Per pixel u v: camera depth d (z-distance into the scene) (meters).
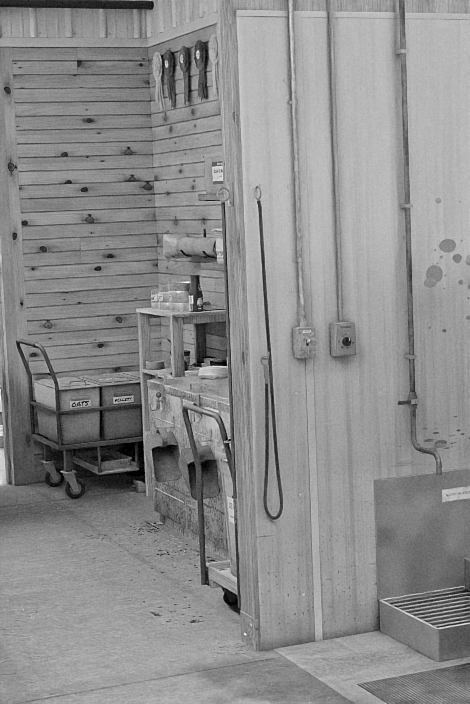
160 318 9.354
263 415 5.453
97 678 5.288
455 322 5.752
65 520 8.001
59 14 8.926
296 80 5.388
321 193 5.471
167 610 6.140
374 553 5.694
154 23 9.015
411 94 5.588
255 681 5.185
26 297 8.995
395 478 5.699
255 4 5.307
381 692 5.010
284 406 5.485
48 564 7.022
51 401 8.599
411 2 5.560
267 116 5.358
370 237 5.570
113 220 9.177
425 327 5.700
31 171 8.952
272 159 5.380
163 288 8.250
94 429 8.562
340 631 5.663
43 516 8.129
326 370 5.543
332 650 5.505
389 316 5.632
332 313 5.532
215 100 8.208
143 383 8.490
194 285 8.010
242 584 5.607
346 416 5.594
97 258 9.156
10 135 8.870
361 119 5.512
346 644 5.572
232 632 5.788
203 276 8.588
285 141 5.395
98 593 6.456
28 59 8.875
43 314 9.047
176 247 8.514
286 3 5.355
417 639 5.438
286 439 5.500
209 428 6.959
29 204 8.953
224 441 5.640
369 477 5.657
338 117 5.473
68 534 7.653
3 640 5.805
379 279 5.601
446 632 5.313
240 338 5.430
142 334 8.462
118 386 8.594
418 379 5.707
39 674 5.361
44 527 7.846
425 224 5.661
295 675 5.232
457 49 5.652
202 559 6.113
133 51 9.136
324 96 5.443
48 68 8.929
